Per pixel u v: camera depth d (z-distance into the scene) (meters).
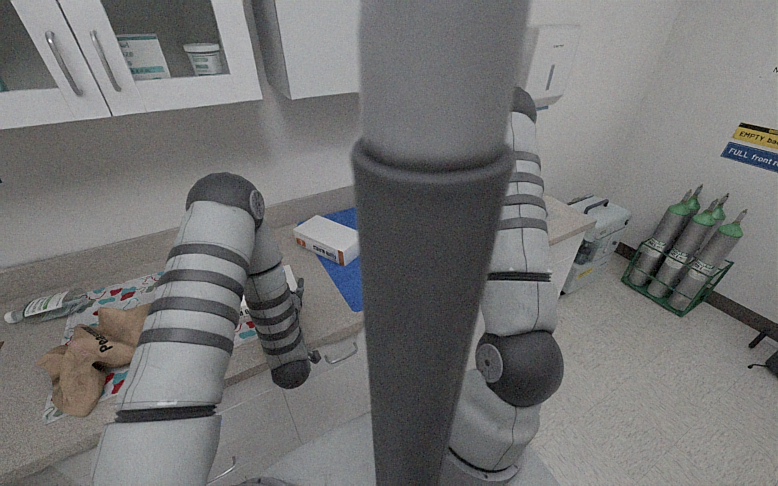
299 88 0.905
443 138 0.085
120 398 0.332
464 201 0.093
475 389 0.475
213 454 0.352
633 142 2.393
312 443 0.564
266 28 0.911
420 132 0.085
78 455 0.749
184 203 1.162
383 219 0.101
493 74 0.079
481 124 0.086
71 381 0.741
